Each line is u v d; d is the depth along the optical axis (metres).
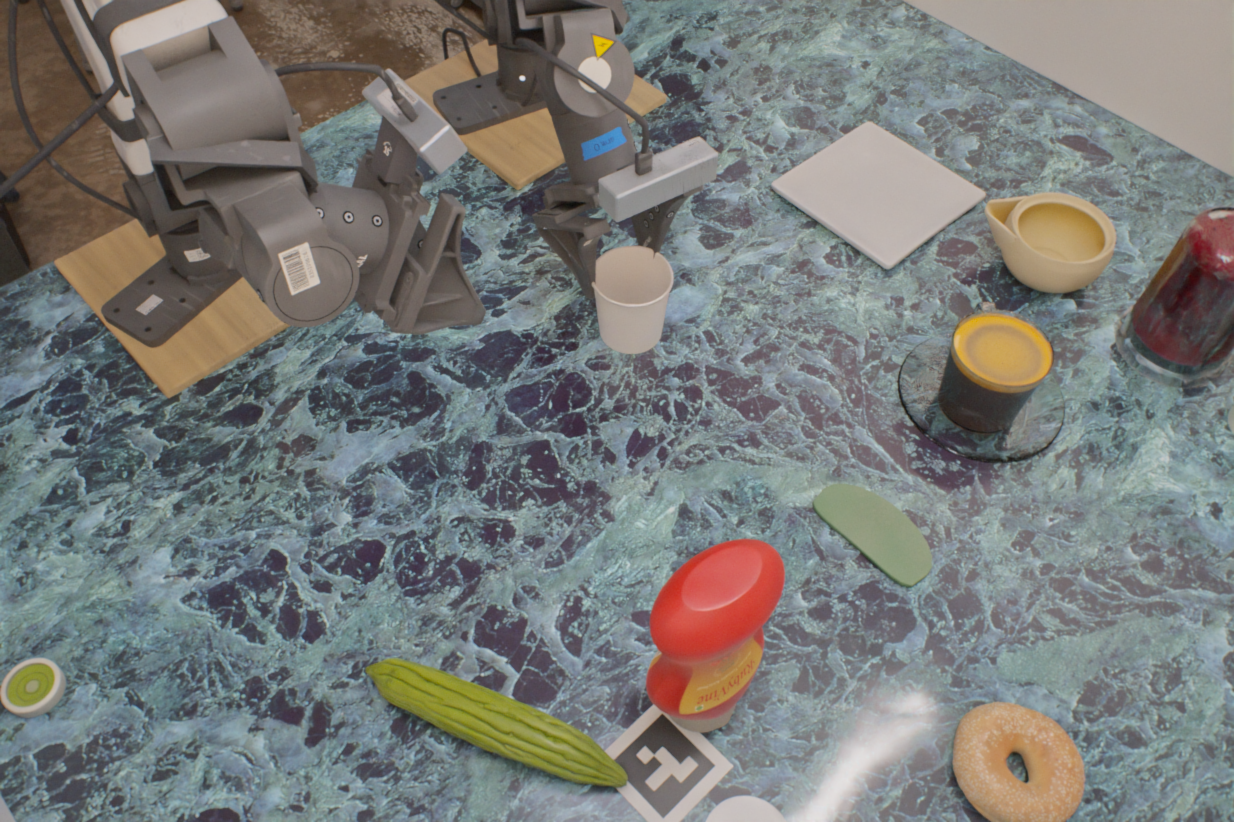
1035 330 0.860
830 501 0.842
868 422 0.895
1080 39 1.126
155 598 0.791
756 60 1.195
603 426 0.890
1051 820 0.680
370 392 0.909
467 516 0.836
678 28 1.230
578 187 0.829
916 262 1.008
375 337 0.946
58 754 0.721
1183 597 0.800
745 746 0.729
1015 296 0.983
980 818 0.702
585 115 0.746
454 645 0.771
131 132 0.804
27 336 0.943
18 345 0.937
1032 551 0.822
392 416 0.894
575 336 0.949
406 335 0.948
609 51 0.735
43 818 0.696
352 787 0.710
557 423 0.891
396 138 0.682
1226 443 0.885
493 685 0.754
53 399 0.901
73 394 0.905
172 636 0.773
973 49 1.212
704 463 0.868
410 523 0.832
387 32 2.425
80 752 0.722
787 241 1.023
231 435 0.881
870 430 0.890
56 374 0.917
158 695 0.747
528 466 0.865
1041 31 1.155
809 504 0.846
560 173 1.078
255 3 2.489
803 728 0.737
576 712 0.742
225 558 0.812
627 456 0.872
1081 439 0.886
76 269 0.978
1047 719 0.720
